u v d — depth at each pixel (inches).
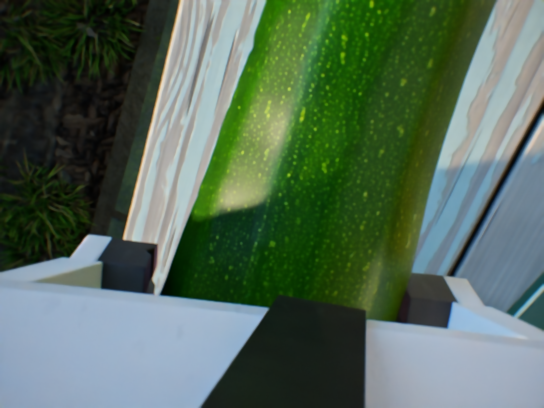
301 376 2.88
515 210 16.42
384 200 5.03
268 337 3.41
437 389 3.64
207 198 5.52
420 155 5.09
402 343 4.06
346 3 4.61
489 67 15.13
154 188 18.15
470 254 17.19
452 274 17.82
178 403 3.26
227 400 2.48
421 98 4.83
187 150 17.47
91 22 44.42
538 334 5.20
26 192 53.54
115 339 3.72
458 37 4.76
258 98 5.09
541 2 14.39
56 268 5.33
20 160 52.53
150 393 3.30
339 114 4.80
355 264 5.11
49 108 50.13
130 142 50.02
